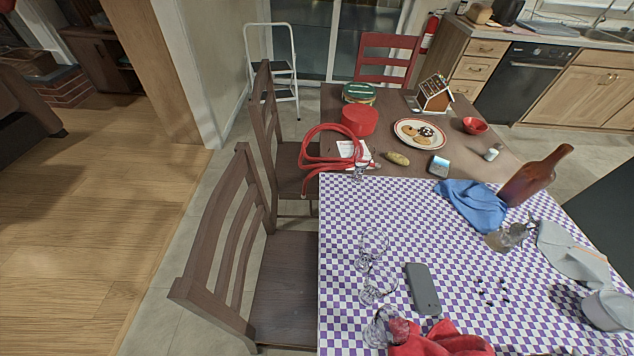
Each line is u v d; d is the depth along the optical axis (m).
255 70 2.095
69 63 2.224
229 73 2.129
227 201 0.589
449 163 0.953
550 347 0.546
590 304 0.582
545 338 0.558
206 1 1.606
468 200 0.806
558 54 1.992
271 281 0.878
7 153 1.588
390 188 0.851
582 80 2.153
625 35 2.278
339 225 0.729
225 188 0.566
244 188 1.745
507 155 1.042
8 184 1.614
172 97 1.699
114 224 1.470
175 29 1.337
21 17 1.956
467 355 0.458
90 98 2.398
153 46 1.443
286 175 1.255
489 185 0.901
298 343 0.754
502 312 0.590
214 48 1.779
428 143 1.026
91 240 1.389
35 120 1.738
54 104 2.215
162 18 1.298
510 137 2.487
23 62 1.943
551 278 0.662
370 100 1.199
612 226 1.389
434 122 1.185
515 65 2.016
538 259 0.700
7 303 1.144
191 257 0.432
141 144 1.987
